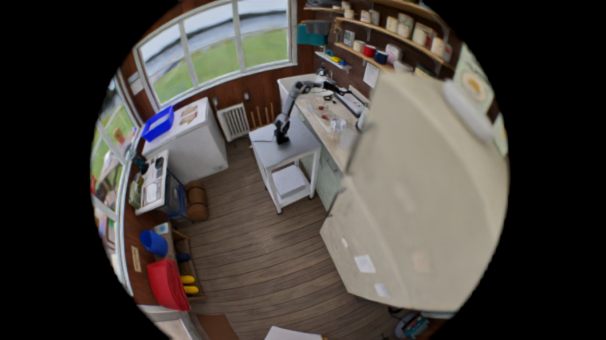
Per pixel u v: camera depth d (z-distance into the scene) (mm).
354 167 613
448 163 225
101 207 451
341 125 1206
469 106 187
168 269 857
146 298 517
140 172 1204
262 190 1955
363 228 678
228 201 1869
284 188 1611
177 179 1648
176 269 972
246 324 1085
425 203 314
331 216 1030
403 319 916
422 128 270
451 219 232
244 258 1522
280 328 1079
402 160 364
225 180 2023
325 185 1493
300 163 2162
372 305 1199
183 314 908
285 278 1425
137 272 618
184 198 1691
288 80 1794
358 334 992
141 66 821
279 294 1326
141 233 885
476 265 127
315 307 1244
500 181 146
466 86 280
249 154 2244
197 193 1665
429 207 302
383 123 388
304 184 1637
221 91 1802
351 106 1289
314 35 1234
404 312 1053
